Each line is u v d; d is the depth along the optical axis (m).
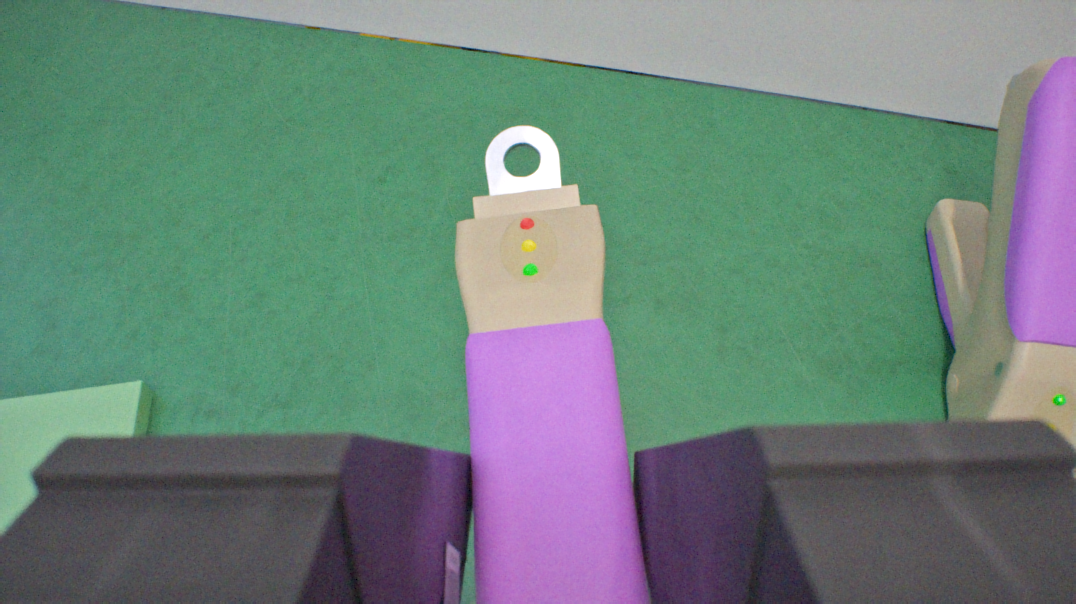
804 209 0.323
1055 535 0.050
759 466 0.058
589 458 0.138
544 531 0.130
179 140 0.354
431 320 0.291
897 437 0.058
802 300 0.295
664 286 0.299
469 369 0.155
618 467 0.139
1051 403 0.220
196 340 0.287
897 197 0.327
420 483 0.091
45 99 0.374
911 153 0.343
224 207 0.328
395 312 0.294
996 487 0.055
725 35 0.348
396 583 0.075
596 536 0.129
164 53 0.395
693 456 0.085
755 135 0.351
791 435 0.059
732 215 0.321
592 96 0.368
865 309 0.292
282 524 0.053
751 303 0.294
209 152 0.349
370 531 0.065
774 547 0.055
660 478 0.111
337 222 0.322
